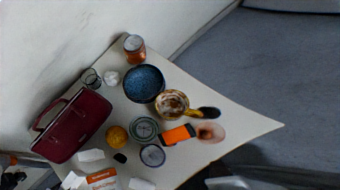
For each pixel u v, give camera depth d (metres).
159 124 0.681
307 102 1.155
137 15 0.821
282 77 1.196
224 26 1.337
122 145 0.719
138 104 0.745
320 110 1.140
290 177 0.709
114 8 0.714
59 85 0.848
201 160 0.632
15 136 0.931
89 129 0.698
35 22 0.568
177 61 1.400
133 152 0.718
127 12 0.771
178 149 0.663
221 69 1.288
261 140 1.163
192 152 0.645
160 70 0.737
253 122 0.609
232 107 0.631
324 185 0.633
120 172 0.723
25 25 0.556
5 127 0.836
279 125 0.595
